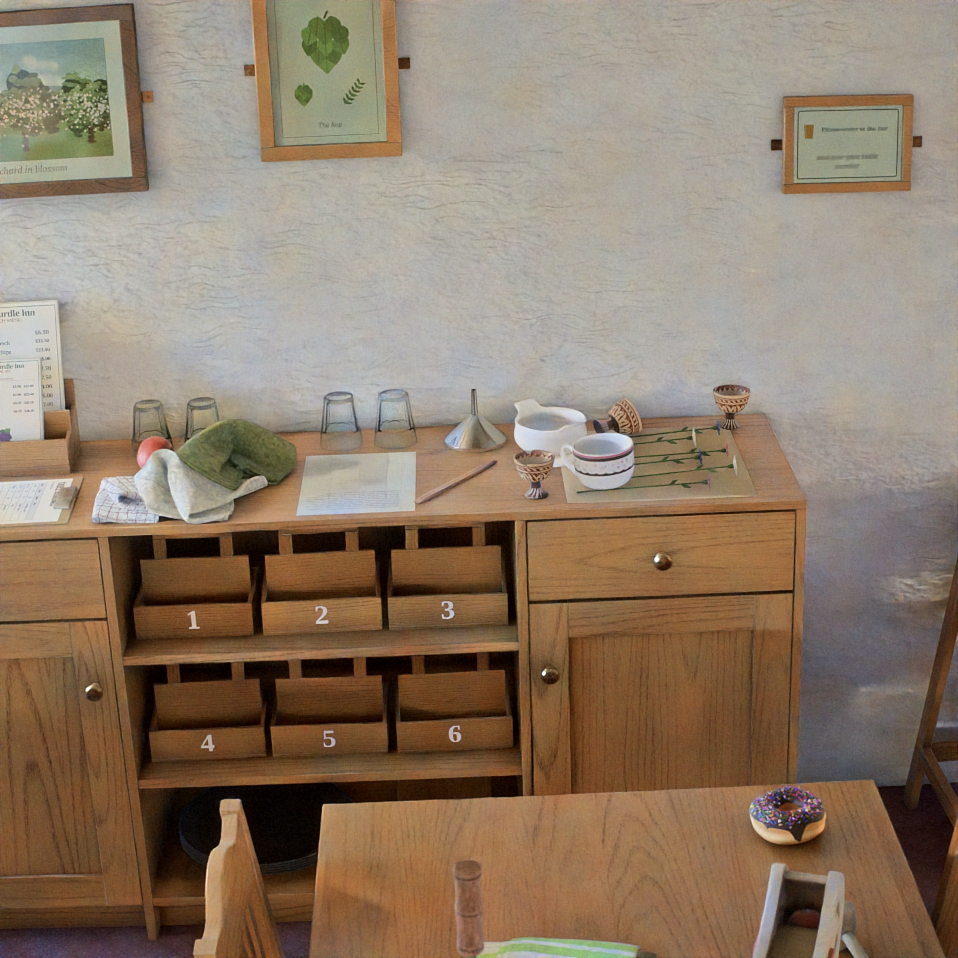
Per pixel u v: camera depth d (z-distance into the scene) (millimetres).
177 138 3617
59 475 3653
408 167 3649
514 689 3889
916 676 4068
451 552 3603
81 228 3676
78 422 3824
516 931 2456
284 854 3778
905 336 3790
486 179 3659
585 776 3616
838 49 3577
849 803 2713
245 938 2508
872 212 3694
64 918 3764
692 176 3665
